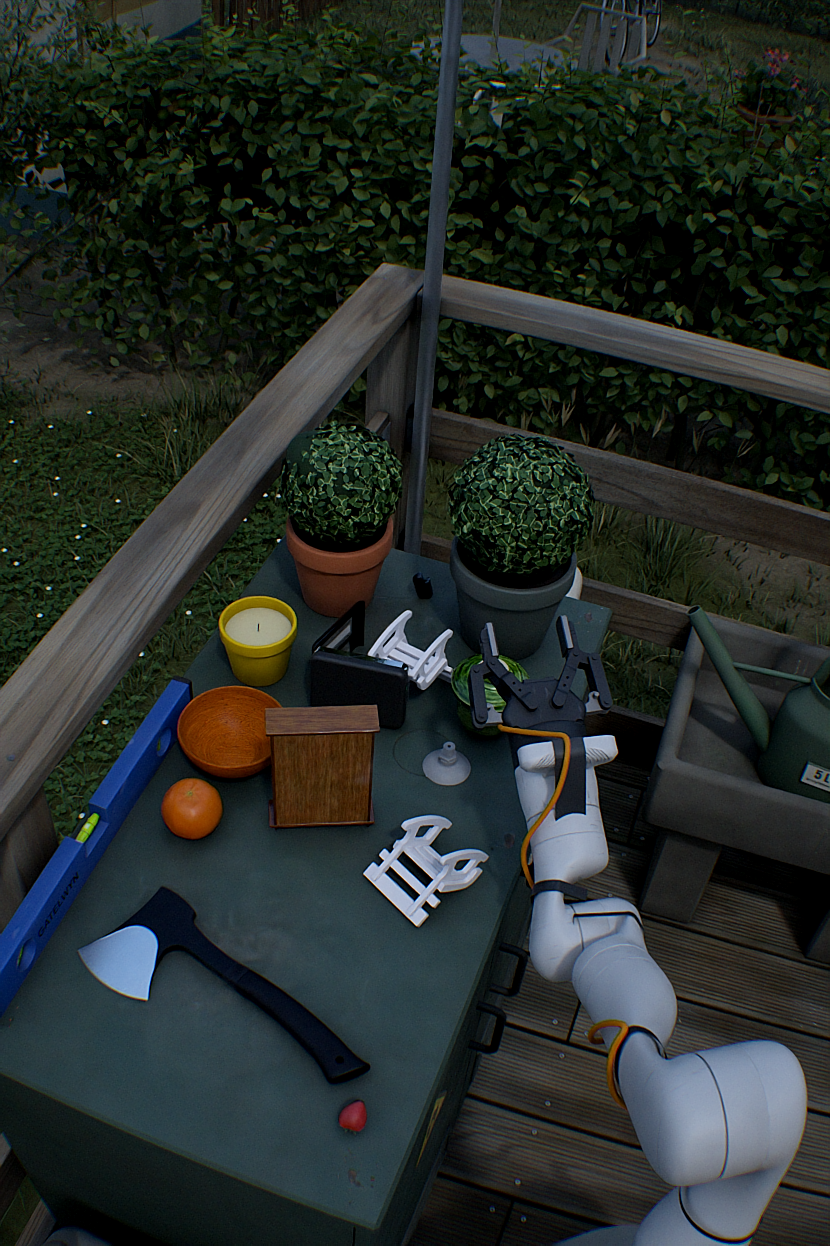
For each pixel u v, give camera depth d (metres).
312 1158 0.950
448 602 1.501
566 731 1.087
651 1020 0.828
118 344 4.064
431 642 1.444
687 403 3.501
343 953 1.111
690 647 1.963
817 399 1.670
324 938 1.123
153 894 1.147
